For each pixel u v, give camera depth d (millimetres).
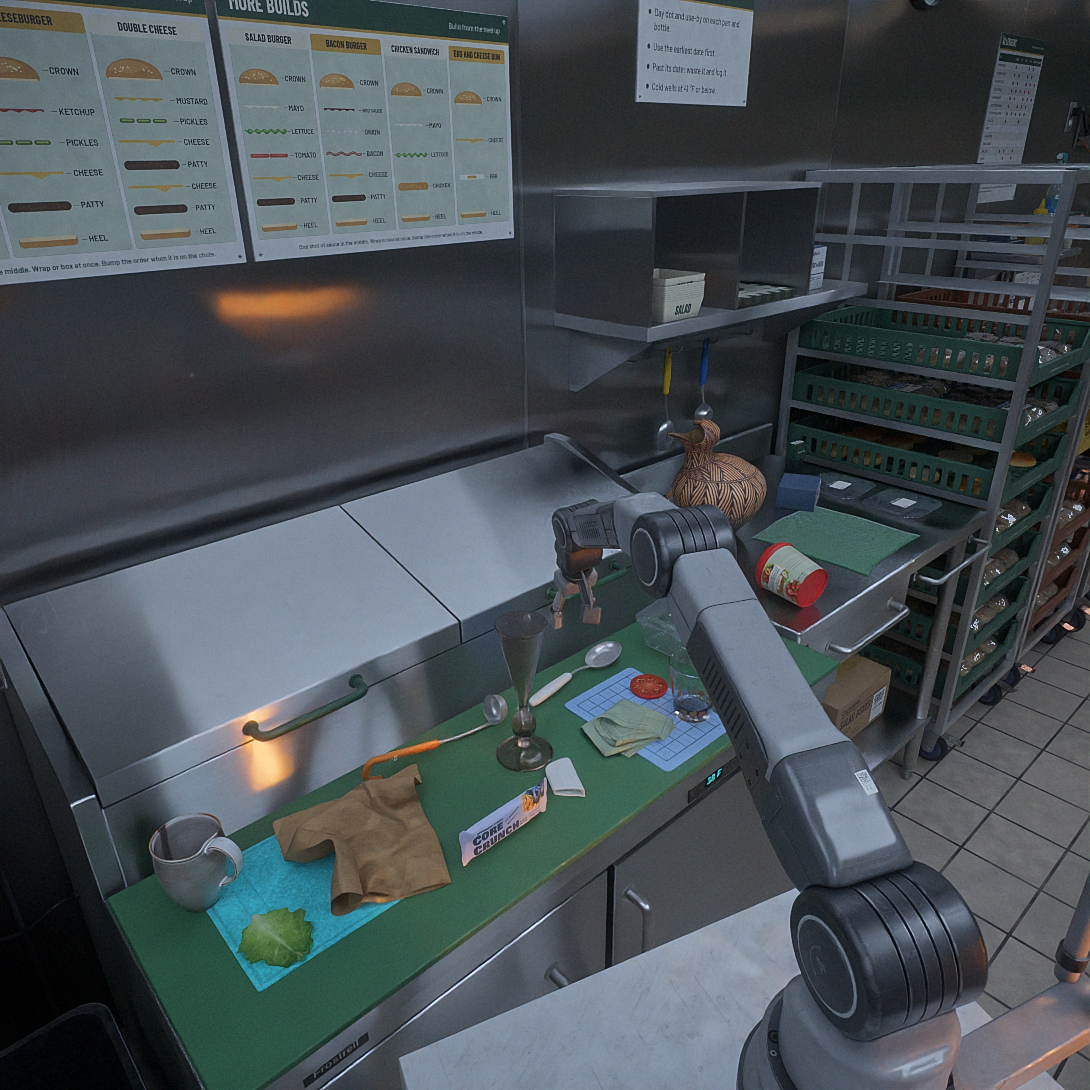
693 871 1454
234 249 1372
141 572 1355
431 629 1353
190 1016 930
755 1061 648
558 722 1404
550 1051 851
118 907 1068
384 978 969
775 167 2280
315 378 1548
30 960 1524
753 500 1973
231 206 1348
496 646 1460
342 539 1509
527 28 1621
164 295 1326
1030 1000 685
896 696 2980
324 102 1397
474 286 1726
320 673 1238
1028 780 2572
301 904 1065
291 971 979
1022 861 2279
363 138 1462
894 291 2838
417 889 1077
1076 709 2895
